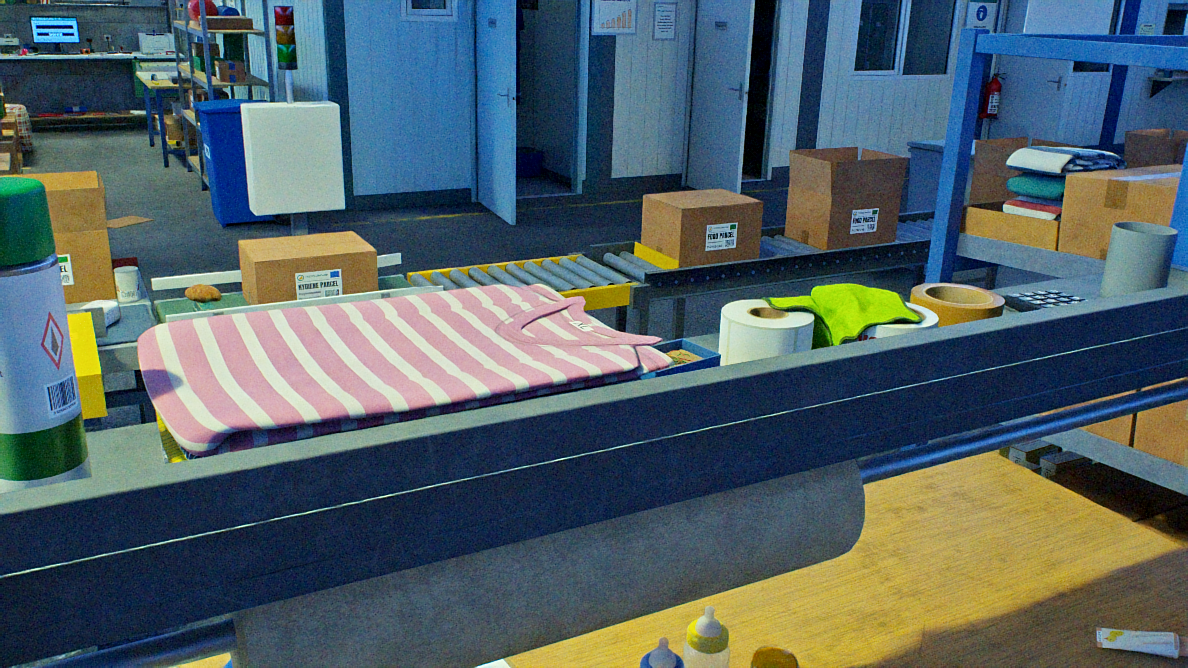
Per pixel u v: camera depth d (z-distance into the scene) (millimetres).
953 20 10869
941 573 1720
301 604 784
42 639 627
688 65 9411
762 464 883
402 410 729
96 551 591
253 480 624
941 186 2377
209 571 667
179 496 605
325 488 649
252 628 764
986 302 1211
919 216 5056
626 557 911
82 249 3357
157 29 12676
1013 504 1963
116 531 593
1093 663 1497
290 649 773
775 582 1679
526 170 9953
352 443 656
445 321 926
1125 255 1350
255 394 738
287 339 862
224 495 618
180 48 12867
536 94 10107
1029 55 2126
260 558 681
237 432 693
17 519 564
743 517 972
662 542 929
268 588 691
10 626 615
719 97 9050
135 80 11990
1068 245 2168
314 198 3605
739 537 970
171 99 12997
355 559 717
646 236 4178
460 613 838
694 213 3946
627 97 9225
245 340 848
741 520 971
